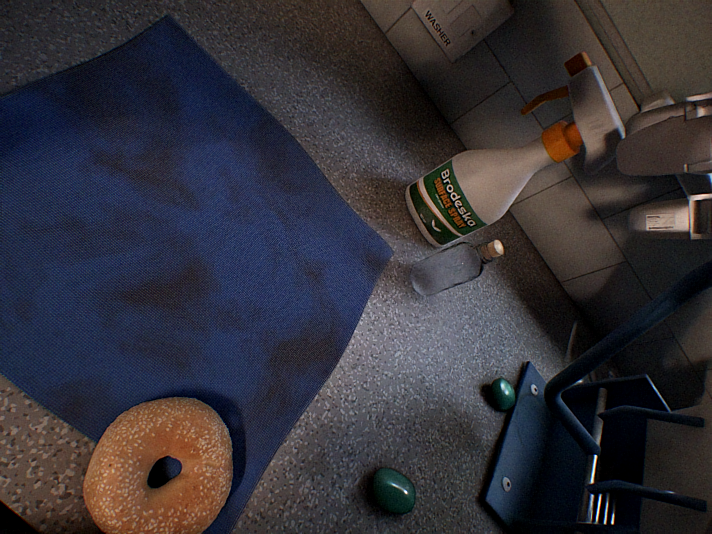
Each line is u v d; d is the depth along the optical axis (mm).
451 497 424
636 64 500
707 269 300
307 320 383
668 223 263
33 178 282
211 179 366
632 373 742
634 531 367
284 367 355
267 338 354
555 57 528
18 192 274
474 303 545
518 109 583
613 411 478
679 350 675
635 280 644
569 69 379
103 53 340
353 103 518
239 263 359
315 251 412
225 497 276
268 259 377
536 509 472
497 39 546
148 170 334
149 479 271
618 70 511
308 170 437
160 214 329
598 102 372
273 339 357
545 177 620
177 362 304
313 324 385
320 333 387
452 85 606
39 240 274
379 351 424
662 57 484
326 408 368
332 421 368
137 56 357
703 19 448
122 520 236
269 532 308
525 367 560
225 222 362
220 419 289
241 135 400
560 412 446
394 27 596
